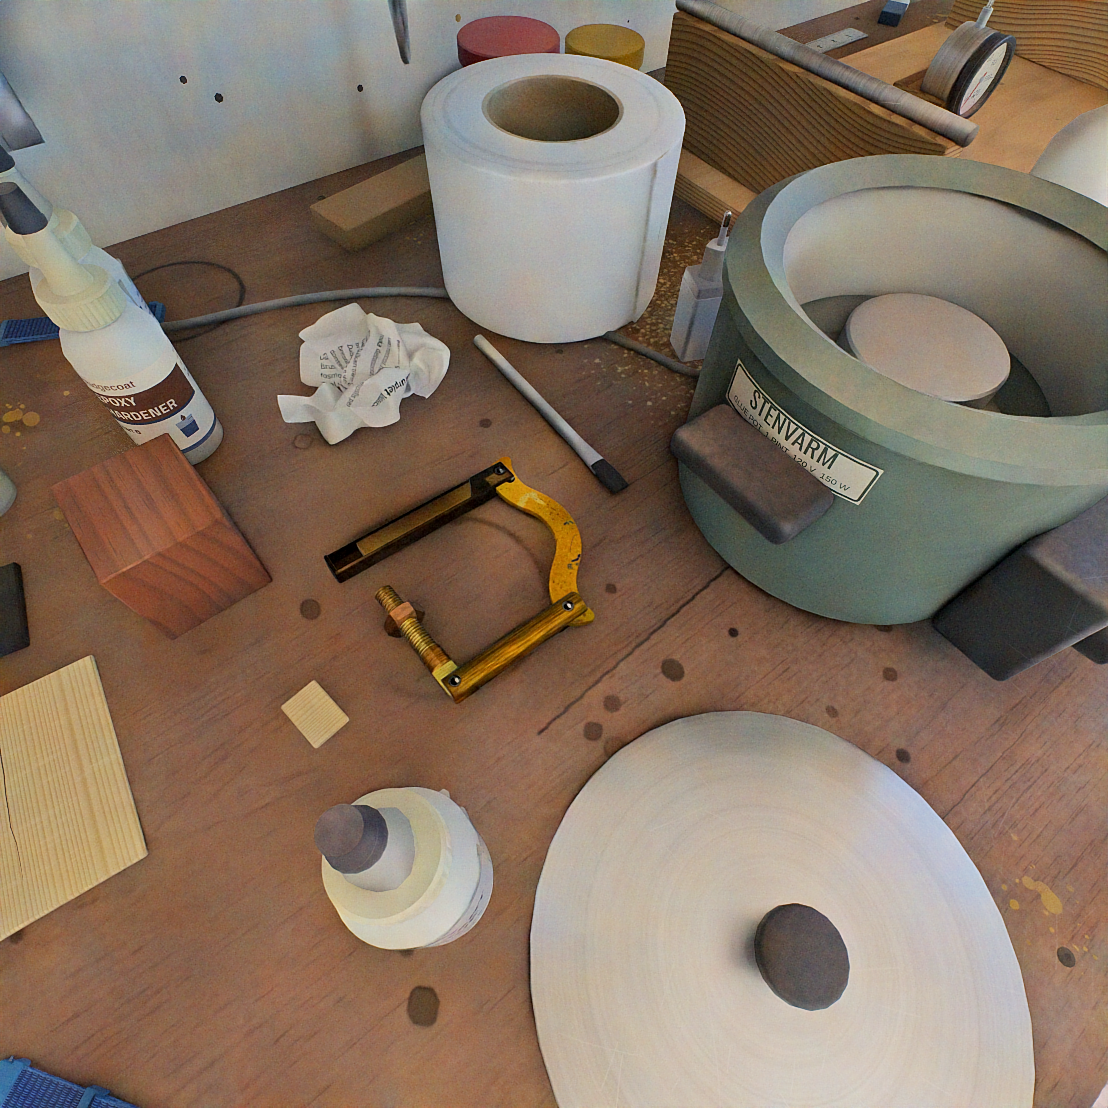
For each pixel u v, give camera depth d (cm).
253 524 32.9
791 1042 20.9
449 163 33.3
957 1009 21.8
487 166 32.2
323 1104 20.7
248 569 29.4
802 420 22.2
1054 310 27.1
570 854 24.3
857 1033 21.1
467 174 32.9
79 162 42.2
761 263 22.8
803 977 19.7
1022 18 61.6
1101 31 57.7
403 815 15.3
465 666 27.4
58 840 24.5
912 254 29.5
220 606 29.8
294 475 34.7
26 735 26.6
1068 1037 22.2
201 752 26.7
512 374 38.3
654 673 29.1
